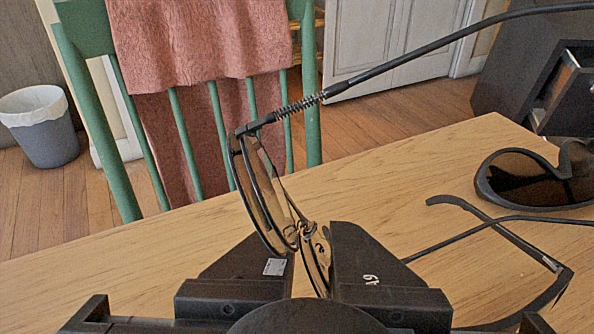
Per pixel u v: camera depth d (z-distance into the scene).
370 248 0.168
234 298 0.118
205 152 0.759
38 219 1.396
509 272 0.313
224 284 0.125
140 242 0.341
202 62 0.593
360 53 1.957
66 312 0.287
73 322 0.114
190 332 0.111
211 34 0.590
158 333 0.110
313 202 0.381
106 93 1.489
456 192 0.392
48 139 1.550
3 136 1.732
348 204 0.379
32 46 1.588
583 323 0.277
